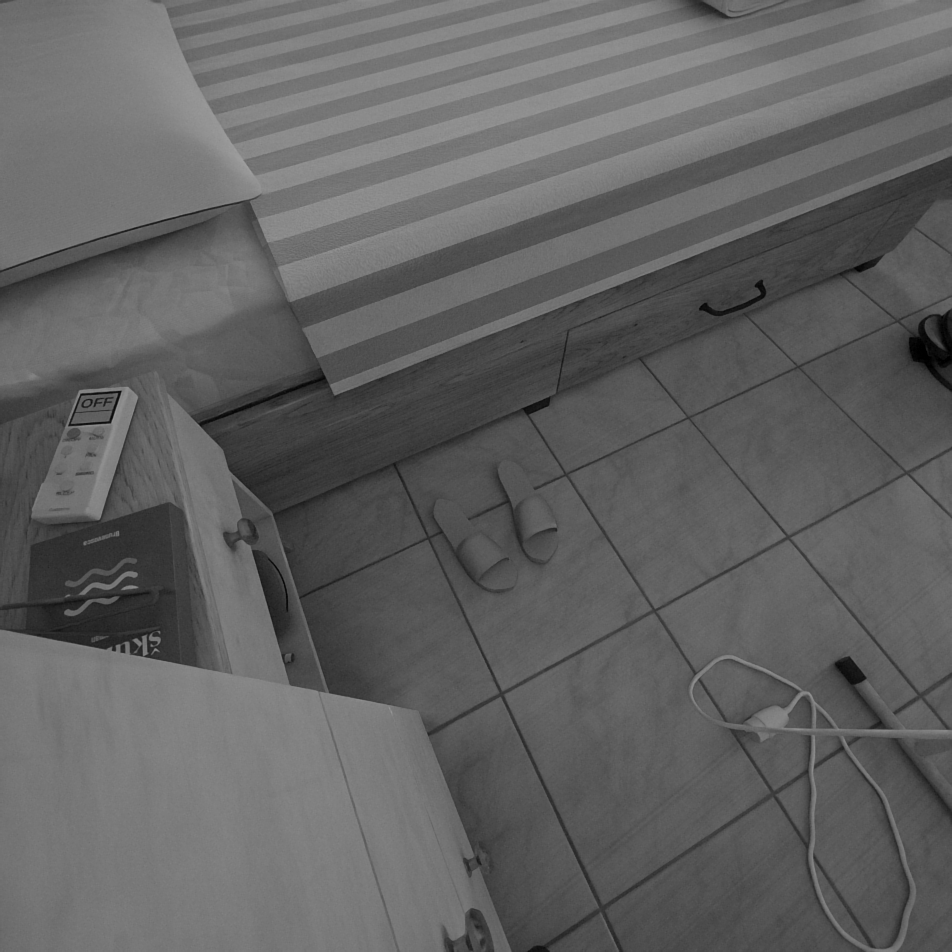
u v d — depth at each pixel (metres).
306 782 0.244
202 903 0.140
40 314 0.596
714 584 0.940
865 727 0.825
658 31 0.882
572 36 0.879
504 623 0.914
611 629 0.905
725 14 0.888
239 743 0.198
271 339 0.670
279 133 0.752
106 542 0.443
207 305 0.607
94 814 0.118
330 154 0.725
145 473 0.501
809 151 0.830
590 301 0.880
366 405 0.833
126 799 0.129
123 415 0.518
